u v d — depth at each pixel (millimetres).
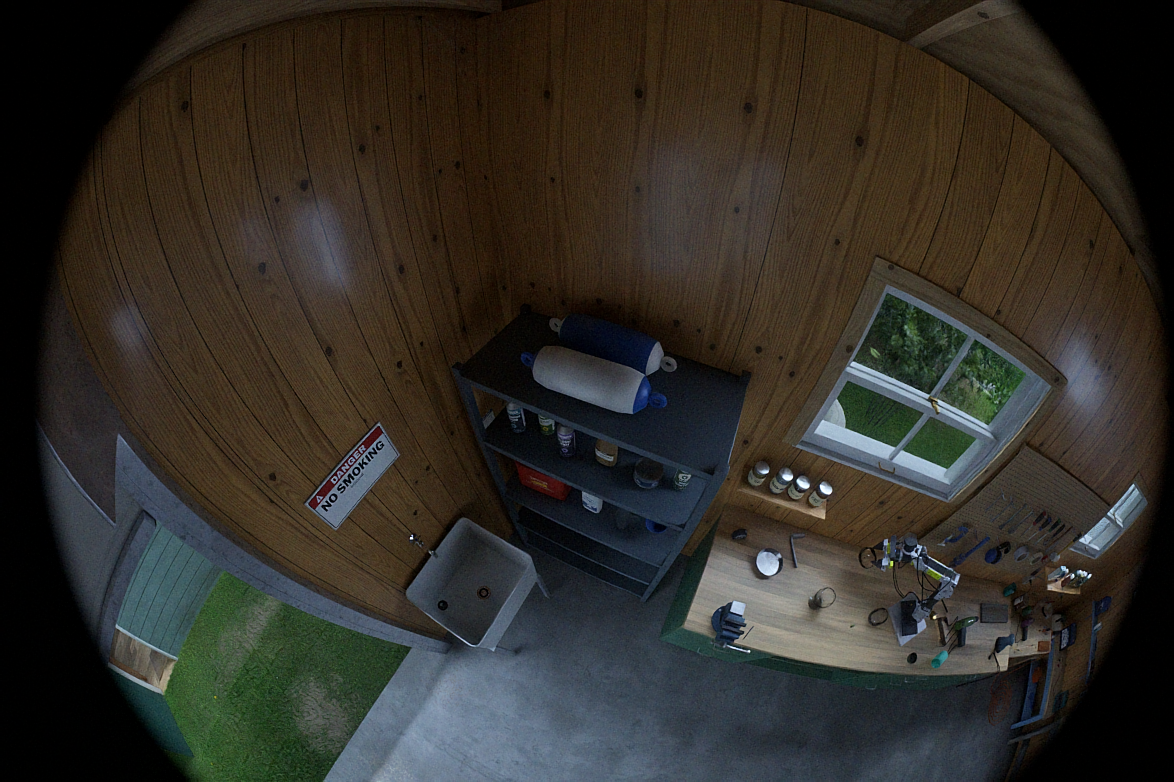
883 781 747
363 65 489
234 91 227
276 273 577
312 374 775
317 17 270
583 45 675
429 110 766
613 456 1331
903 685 1186
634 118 796
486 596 1658
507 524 2360
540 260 1279
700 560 1840
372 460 1075
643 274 1137
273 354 637
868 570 1405
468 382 1182
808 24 412
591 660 1857
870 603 1270
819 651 1147
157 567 875
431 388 1290
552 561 2357
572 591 2204
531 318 1432
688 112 728
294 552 782
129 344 217
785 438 1289
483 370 1202
